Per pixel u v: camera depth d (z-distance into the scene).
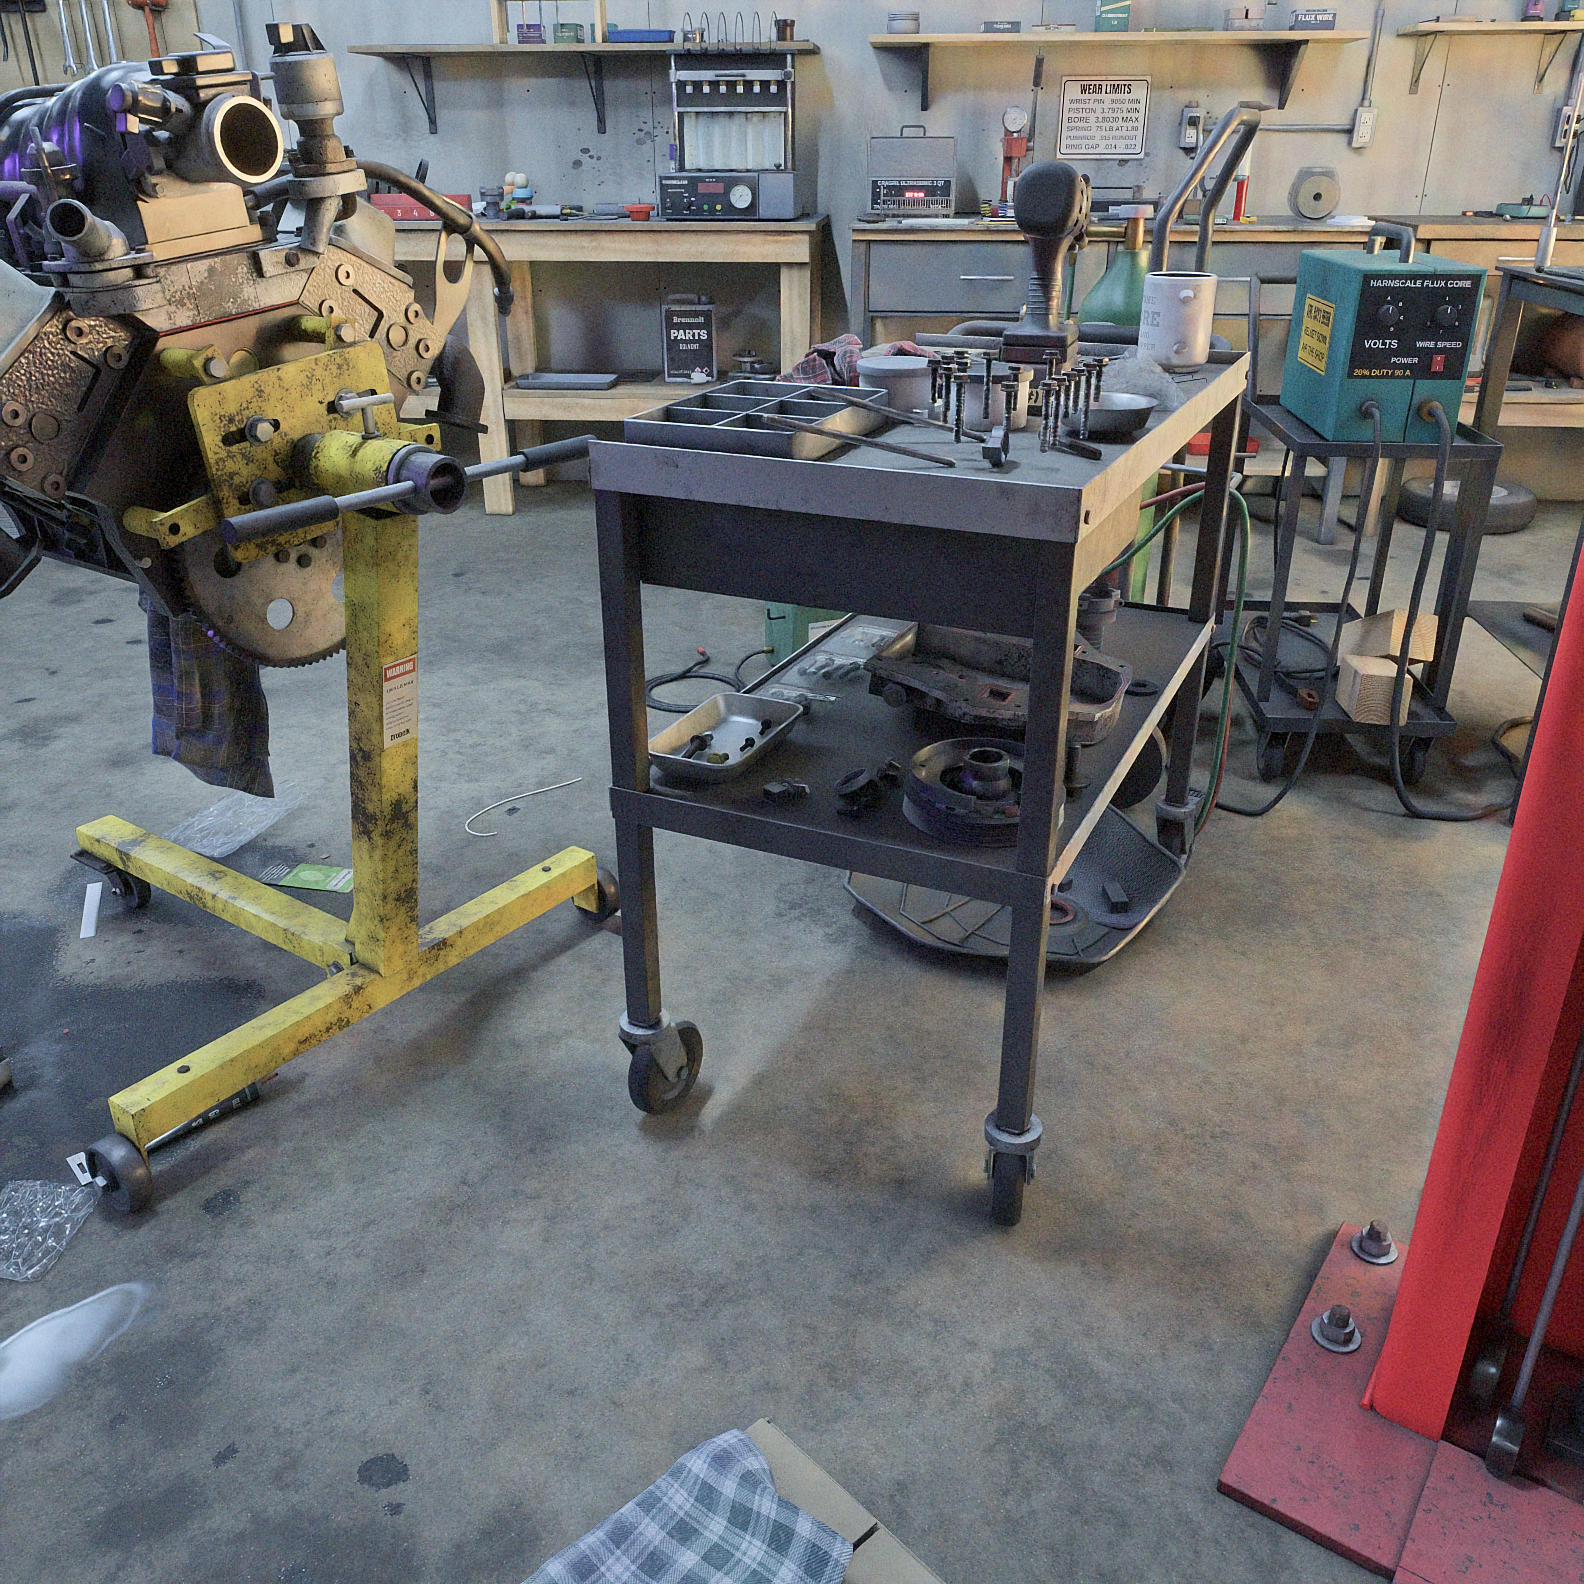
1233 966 2.052
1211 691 3.076
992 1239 1.543
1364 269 2.291
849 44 4.294
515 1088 1.791
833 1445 1.300
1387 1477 1.250
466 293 1.820
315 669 3.214
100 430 1.461
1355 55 4.180
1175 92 4.267
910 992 1.991
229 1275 1.496
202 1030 1.909
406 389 1.741
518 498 4.749
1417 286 2.293
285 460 1.525
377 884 1.731
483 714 2.960
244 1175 1.641
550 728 2.889
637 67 4.376
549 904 2.044
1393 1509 1.221
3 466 1.395
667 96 4.404
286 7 4.397
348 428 1.582
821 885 2.278
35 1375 1.375
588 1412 1.334
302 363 1.513
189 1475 1.272
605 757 2.752
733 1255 1.522
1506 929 1.080
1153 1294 1.469
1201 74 4.240
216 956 2.082
